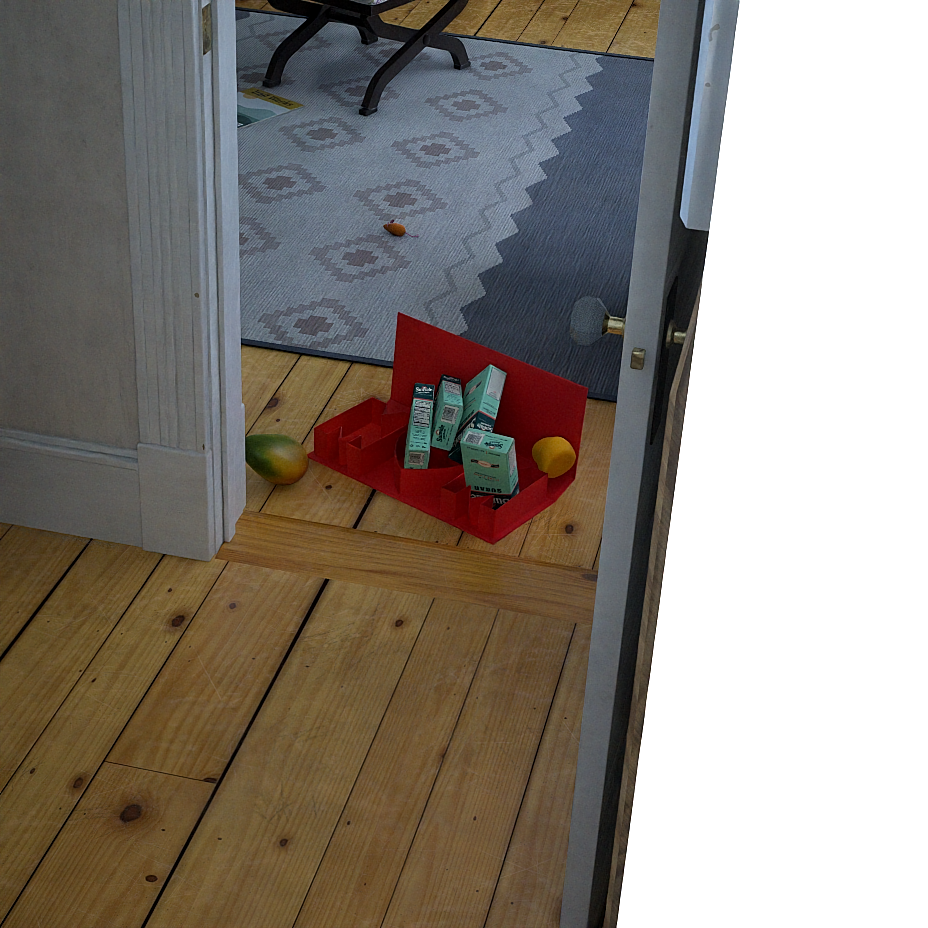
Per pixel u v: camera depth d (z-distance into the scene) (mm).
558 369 3726
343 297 3966
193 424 2934
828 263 245
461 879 2438
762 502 266
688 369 498
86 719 2686
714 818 299
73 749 2626
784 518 267
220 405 2968
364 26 5174
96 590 2972
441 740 2688
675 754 294
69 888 2385
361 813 2541
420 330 3430
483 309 3952
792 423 258
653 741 294
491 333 3851
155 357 2884
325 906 2381
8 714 2686
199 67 2625
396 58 5002
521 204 4480
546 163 4728
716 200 244
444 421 3244
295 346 3757
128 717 2695
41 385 2984
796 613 275
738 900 307
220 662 2823
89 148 2737
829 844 296
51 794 2541
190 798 2549
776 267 247
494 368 3307
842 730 284
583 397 3238
